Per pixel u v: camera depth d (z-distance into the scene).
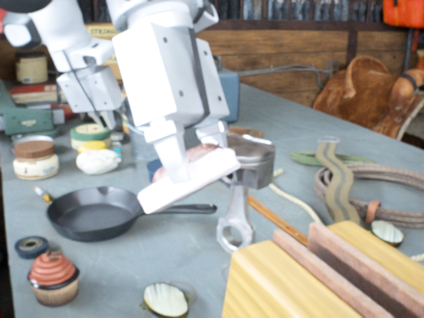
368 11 2.842
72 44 0.835
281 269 0.107
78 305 0.530
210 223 0.740
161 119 0.372
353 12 2.861
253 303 0.106
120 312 0.522
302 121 1.359
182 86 0.389
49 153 0.899
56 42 0.832
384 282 0.101
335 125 1.324
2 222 2.186
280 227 0.726
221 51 2.442
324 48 2.747
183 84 0.392
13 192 0.834
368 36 2.879
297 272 0.105
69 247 0.657
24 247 0.626
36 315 0.508
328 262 0.120
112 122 0.974
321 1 2.714
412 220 0.713
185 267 0.617
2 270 2.135
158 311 0.502
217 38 2.407
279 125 1.311
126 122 0.988
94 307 0.528
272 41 2.564
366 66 2.573
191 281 0.586
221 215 0.768
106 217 0.743
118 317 0.513
